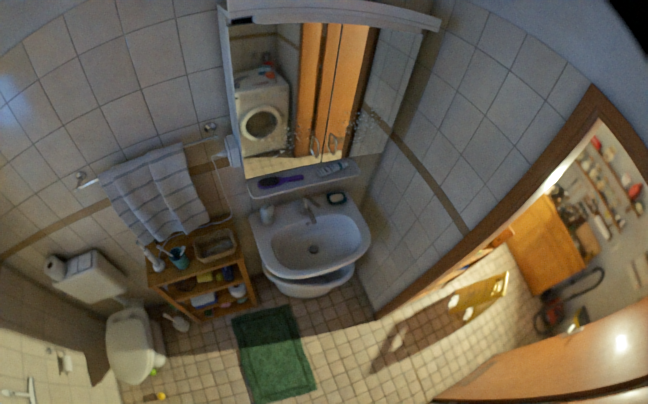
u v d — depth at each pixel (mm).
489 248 1425
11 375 631
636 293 822
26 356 798
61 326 1219
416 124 968
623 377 266
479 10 386
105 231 1051
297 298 2060
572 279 1571
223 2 444
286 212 1390
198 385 1713
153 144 795
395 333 1948
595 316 1411
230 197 1225
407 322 1990
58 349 1039
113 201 822
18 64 265
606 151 909
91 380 1328
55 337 1119
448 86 705
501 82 489
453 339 1919
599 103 200
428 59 719
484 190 751
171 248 1214
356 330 1956
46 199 718
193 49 551
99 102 551
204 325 1926
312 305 2039
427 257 1215
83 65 418
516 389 933
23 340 817
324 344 1902
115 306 1742
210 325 1929
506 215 661
